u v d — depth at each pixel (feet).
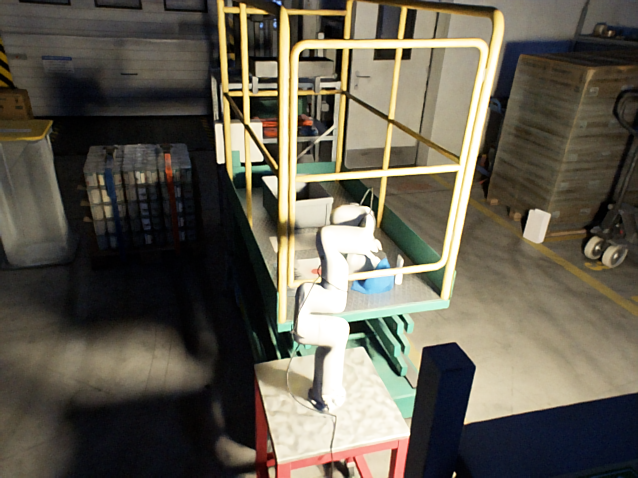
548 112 13.741
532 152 14.426
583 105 12.783
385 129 18.898
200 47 23.903
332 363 5.221
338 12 9.308
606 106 13.012
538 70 13.976
